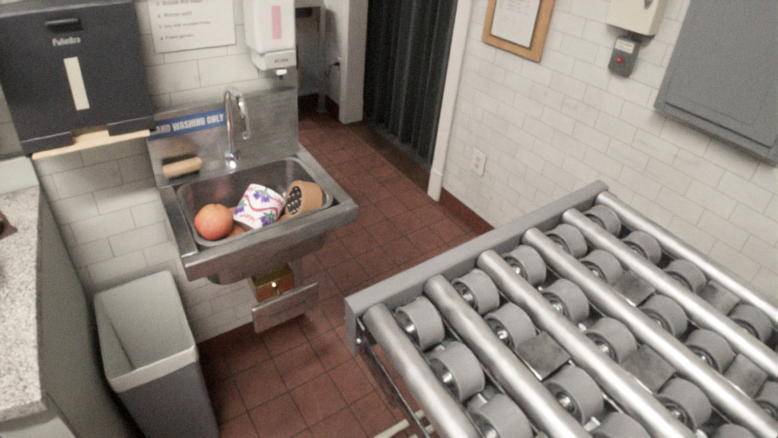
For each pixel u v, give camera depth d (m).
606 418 0.718
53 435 0.550
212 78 1.064
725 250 1.242
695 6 1.108
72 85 0.784
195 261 0.816
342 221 1.003
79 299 0.994
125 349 1.214
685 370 0.766
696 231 1.313
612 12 1.332
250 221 0.977
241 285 1.429
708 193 1.261
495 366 0.789
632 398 0.715
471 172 2.177
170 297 1.239
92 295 1.117
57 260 0.884
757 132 1.033
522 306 0.925
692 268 0.992
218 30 1.015
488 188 2.099
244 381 1.429
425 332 0.864
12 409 0.475
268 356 1.527
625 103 1.438
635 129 1.428
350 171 2.660
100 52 0.791
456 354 0.804
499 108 1.927
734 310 0.908
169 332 1.287
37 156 0.786
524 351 0.825
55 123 0.793
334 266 1.955
